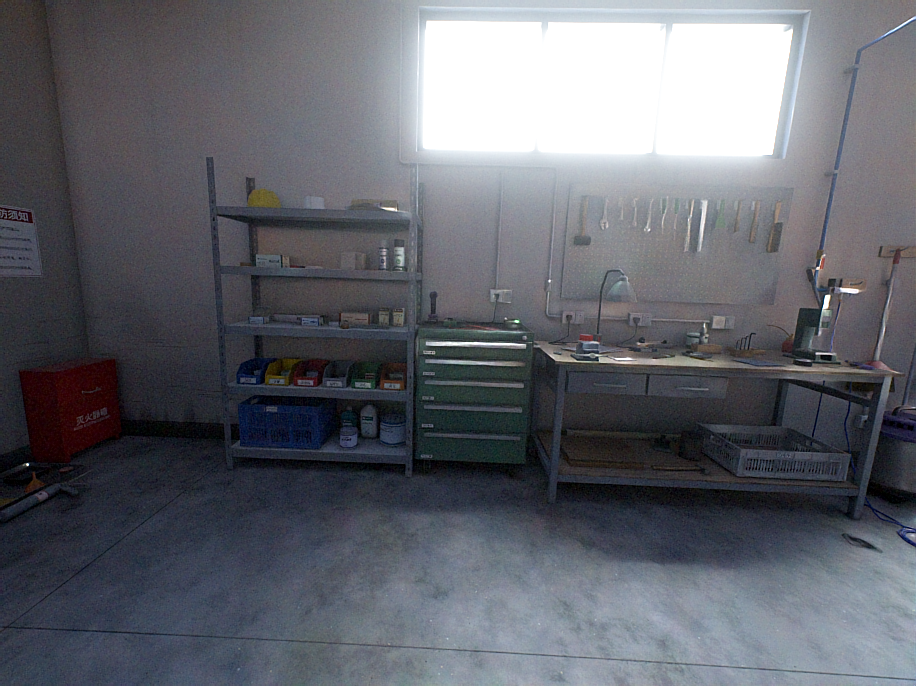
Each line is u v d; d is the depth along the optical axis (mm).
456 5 2442
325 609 1487
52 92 2573
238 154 2626
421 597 1556
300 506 2139
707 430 2513
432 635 1393
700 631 1448
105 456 2643
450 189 2620
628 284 2240
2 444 2360
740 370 2052
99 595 1523
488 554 1811
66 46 2552
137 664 1263
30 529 1893
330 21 2478
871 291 2643
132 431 2976
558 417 2156
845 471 2207
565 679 1256
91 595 1522
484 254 2682
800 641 1425
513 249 2670
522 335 2317
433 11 2492
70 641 1335
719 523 2113
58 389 2447
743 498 2374
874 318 2671
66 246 2692
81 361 2713
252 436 2656
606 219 2620
